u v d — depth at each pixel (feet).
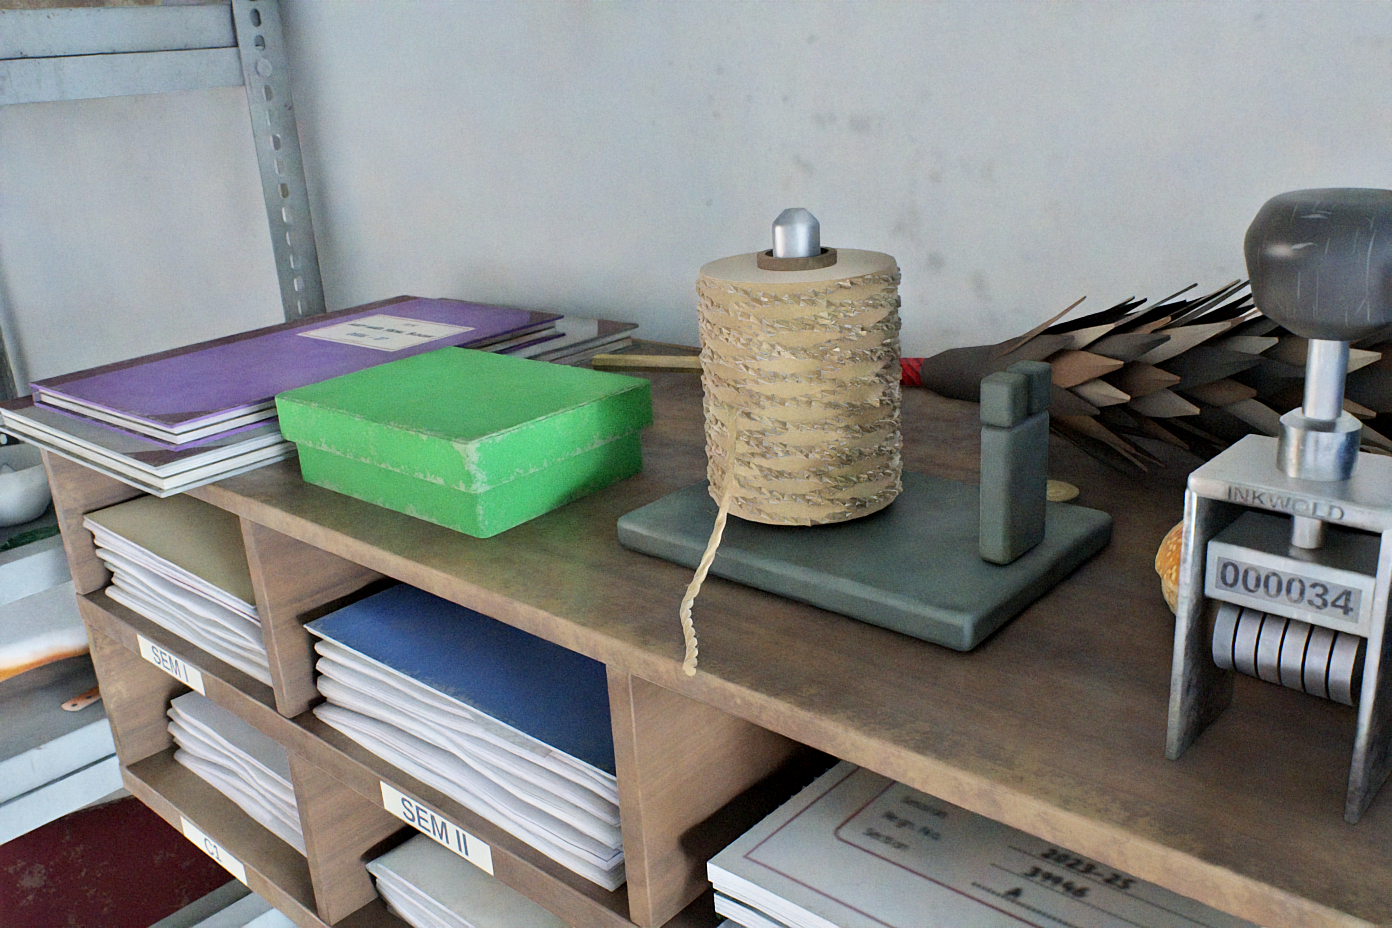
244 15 3.184
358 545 1.684
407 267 3.296
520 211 2.915
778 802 1.630
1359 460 0.978
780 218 1.462
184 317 4.307
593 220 2.753
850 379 1.422
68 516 2.515
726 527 1.520
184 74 3.101
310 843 2.108
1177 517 1.575
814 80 2.250
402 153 3.167
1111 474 1.739
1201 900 0.939
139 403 2.092
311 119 3.409
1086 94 1.915
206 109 3.791
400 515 1.766
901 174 2.182
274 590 1.956
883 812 1.492
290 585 1.977
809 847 1.433
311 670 2.035
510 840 1.667
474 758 1.718
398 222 3.265
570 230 2.815
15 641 3.422
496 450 1.628
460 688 1.725
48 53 2.867
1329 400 0.935
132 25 2.999
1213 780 1.029
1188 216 1.862
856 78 2.188
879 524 1.498
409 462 1.697
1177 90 1.820
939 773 1.084
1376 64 1.635
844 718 1.162
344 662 1.919
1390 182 1.663
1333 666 0.961
